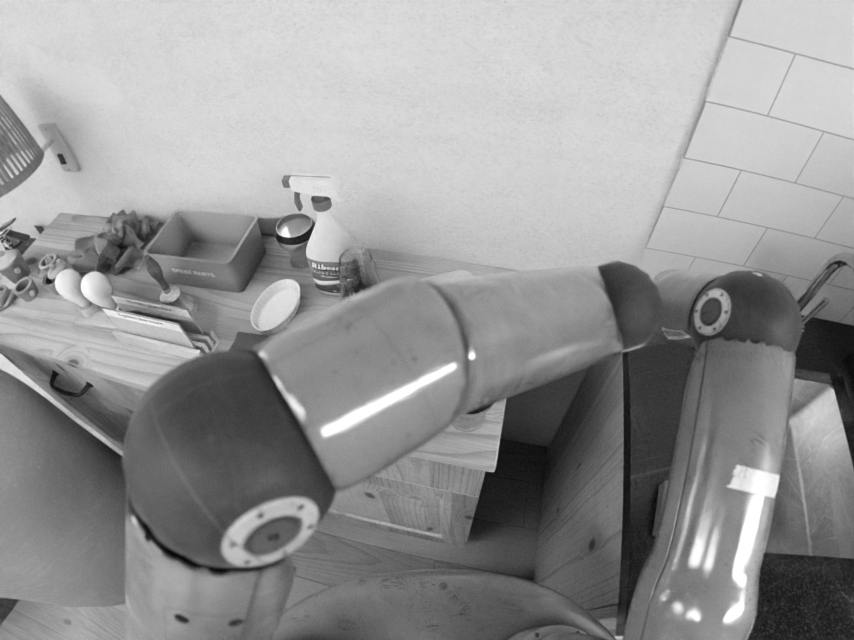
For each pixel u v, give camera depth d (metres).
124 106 0.806
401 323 0.191
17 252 0.934
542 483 1.546
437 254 0.975
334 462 0.172
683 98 0.600
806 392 0.822
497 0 0.557
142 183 0.979
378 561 1.394
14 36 0.697
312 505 0.167
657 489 0.650
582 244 0.866
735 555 0.285
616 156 0.704
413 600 0.522
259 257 0.963
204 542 0.147
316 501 0.170
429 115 0.722
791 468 0.842
